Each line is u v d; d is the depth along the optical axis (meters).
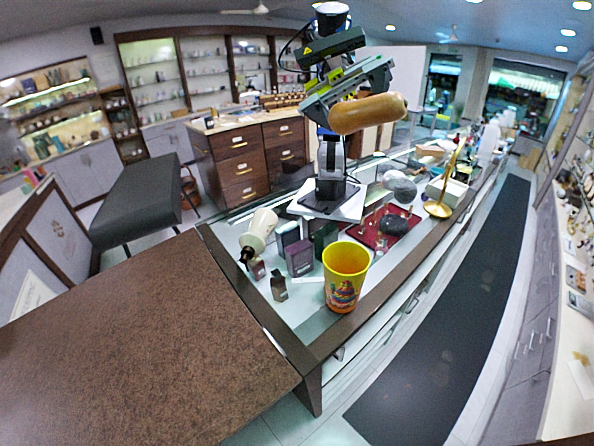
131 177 1.309
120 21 1.894
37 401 0.202
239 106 3.651
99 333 0.333
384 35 4.870
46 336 0.300
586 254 0.977
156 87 2.733
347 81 0.348
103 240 0.851
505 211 2.294
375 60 0.312
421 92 5.966
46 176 1.093
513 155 4.420
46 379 0.235
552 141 3.004
